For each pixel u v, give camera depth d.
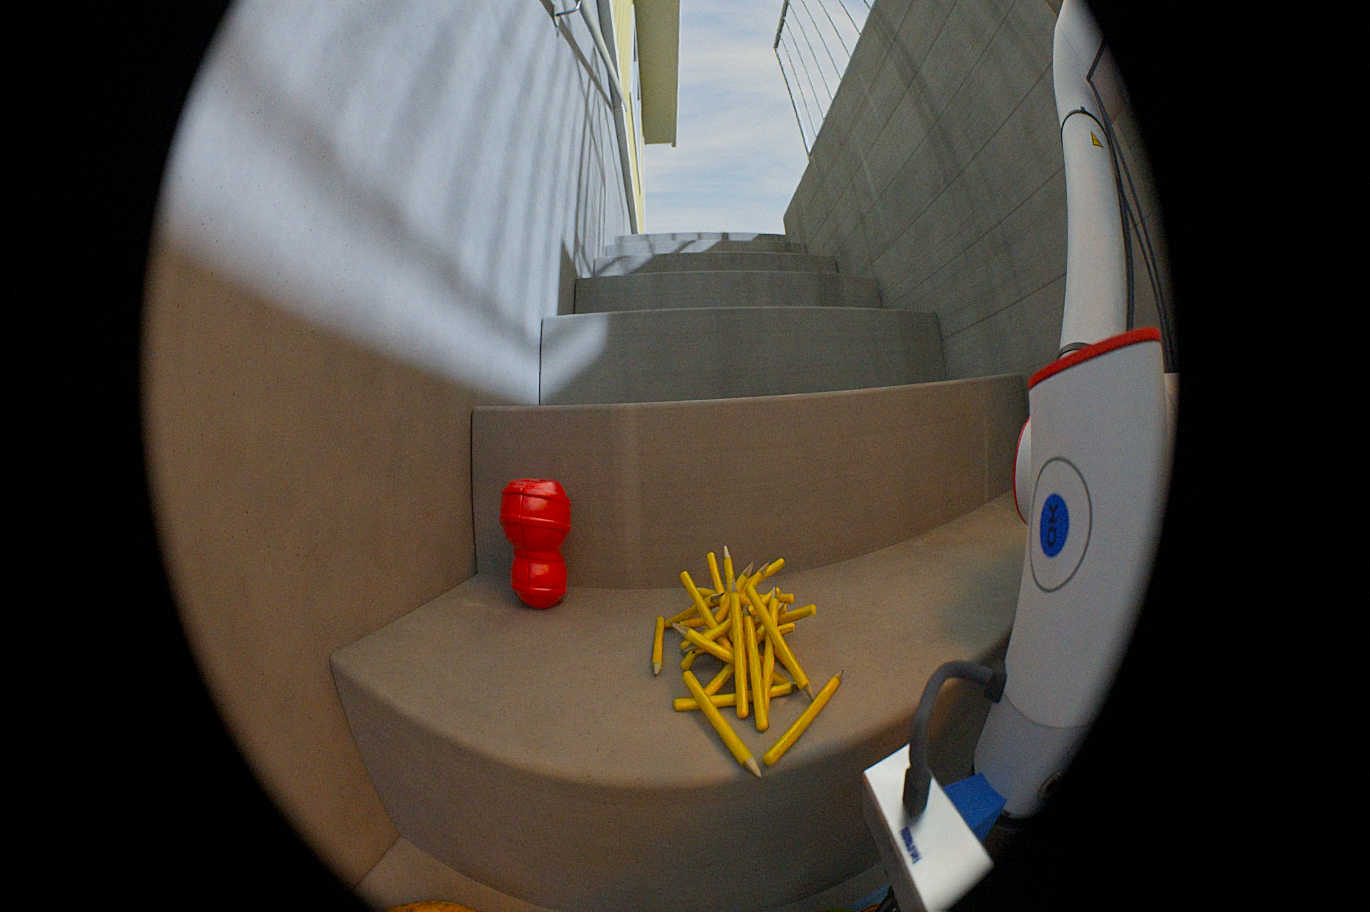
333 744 0.072
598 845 0.091
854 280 0.942
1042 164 0.240
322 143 0.127
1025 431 0.138
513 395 0.533
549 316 0.733
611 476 0.374
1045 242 0.278
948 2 0.324
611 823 0.096
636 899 0.078
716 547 0.359
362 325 0.203
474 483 0.374
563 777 0.102
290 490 0.114
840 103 0.988
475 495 0.372
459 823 0.088
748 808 0.096
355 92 0.147
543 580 0.282
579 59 0.904
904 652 0.148
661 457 0.376
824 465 0.369
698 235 1.801
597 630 0.257
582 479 0.374
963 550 0.246
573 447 0.380
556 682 0.177
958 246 0.551
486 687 0.155
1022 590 0.055
